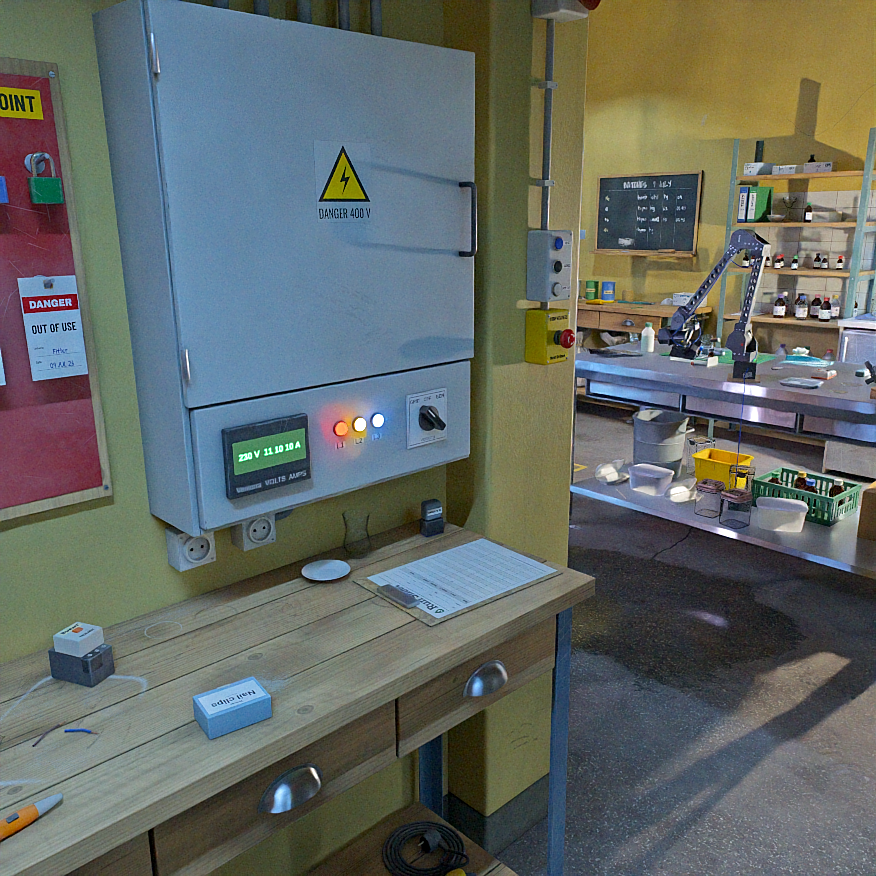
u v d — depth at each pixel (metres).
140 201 1.173
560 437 1.888
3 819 0.904
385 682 1.181
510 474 1.790
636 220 6.107
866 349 4.577
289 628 1.336
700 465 3.950
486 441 1.728
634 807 2.200
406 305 1.445
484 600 1.417
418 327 1.475
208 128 1.139
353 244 1.342
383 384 1.444
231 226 1.189
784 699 2.674
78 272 1.204
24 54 1.120
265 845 1.683
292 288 1.279
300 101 1.228
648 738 2.481
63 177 1.167
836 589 3.432
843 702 2.659
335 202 1.303
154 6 1.061
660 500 3.836
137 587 1.378
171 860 1.019
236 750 1.038
